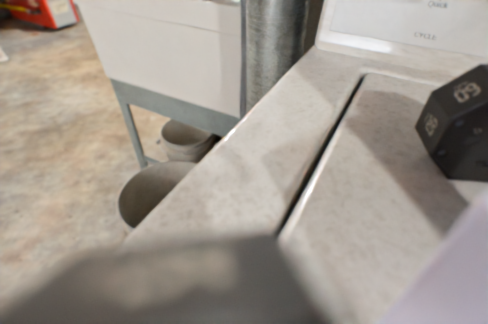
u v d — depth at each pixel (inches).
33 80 87.20
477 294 2.77
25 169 59.54
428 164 8.08
